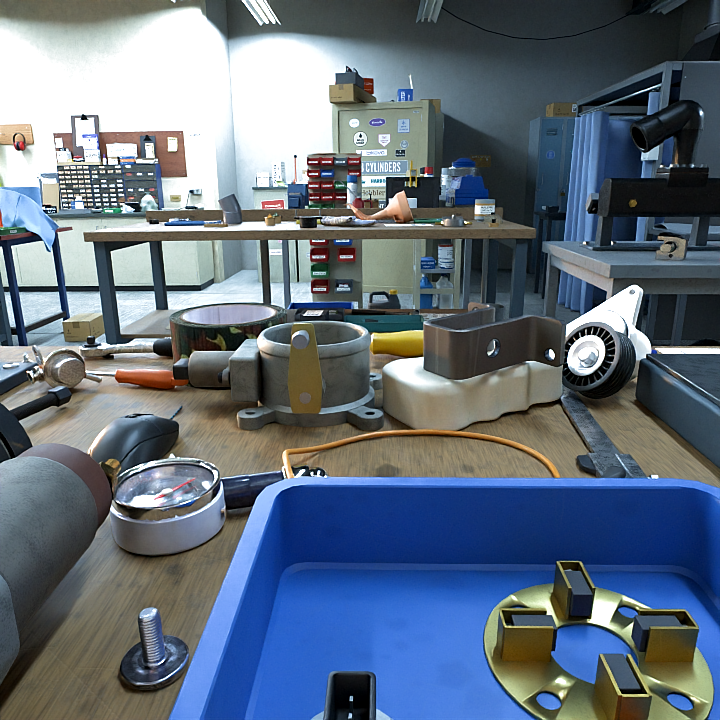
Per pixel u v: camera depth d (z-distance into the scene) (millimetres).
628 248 2052
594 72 7198
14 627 184
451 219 2514
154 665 212
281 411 437
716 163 3656
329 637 225
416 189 3323
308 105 7409
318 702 196
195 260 6272
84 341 4322
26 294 6306
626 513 256
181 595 255
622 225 5367
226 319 593
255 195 6640
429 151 5797
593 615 233
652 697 195
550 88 7265
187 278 6329
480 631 228
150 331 2711
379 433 412
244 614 189
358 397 450
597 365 464
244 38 7212
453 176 3649
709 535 248
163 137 6480
